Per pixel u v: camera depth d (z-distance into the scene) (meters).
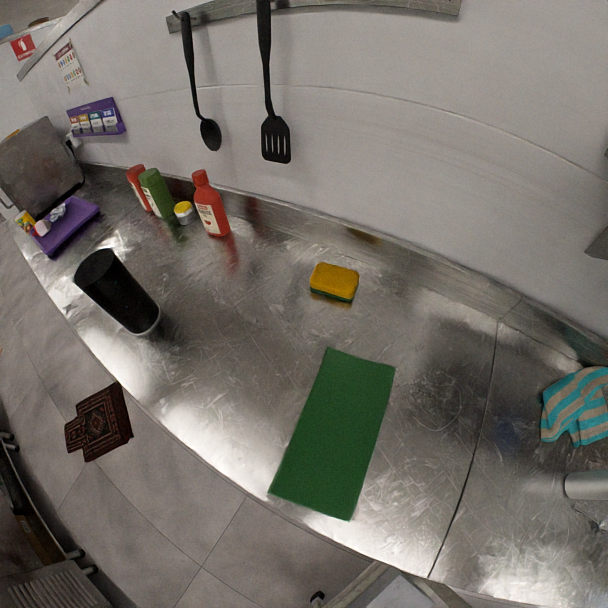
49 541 0.644
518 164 0.301
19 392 1.217
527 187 0.317
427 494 0.353
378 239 0.558
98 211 0.860
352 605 0.589
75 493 0.926
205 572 0.797
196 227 0.742
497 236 0.416
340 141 0.441
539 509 0.304
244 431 0.425
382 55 0.281
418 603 0.530
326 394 0.458
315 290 0.586
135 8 0.309
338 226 0.590
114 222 0.799
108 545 0.803
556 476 0.331
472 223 0.429
